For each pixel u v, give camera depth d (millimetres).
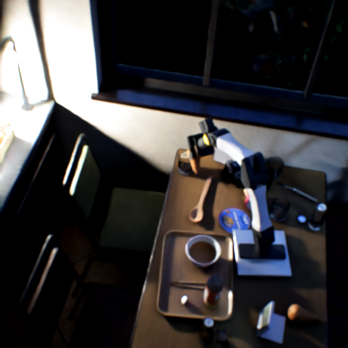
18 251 2554
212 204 2501
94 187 2639
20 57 2531
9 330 2824
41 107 2658
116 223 2709
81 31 2357
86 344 2309
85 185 2531
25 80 2634
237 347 2071
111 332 2348
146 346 2055
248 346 2076
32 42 2452
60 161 2944
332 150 2628
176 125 2682
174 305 2162
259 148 2703
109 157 2956
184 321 2126
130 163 2963
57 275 2212
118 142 2851
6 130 2519
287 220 2465
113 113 2696
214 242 2288
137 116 2683
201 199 2500
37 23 2369
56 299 2212
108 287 2489
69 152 2983
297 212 2497
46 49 2467
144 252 2618
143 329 2097
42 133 2618
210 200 2516
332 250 2714
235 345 2076
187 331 2101
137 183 3085
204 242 2313
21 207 2474
